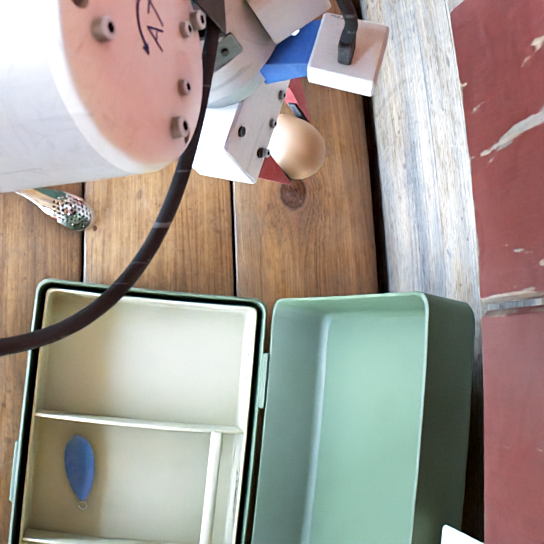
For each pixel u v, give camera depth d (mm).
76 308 660
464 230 576
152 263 740
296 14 354
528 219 277
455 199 596
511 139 297
